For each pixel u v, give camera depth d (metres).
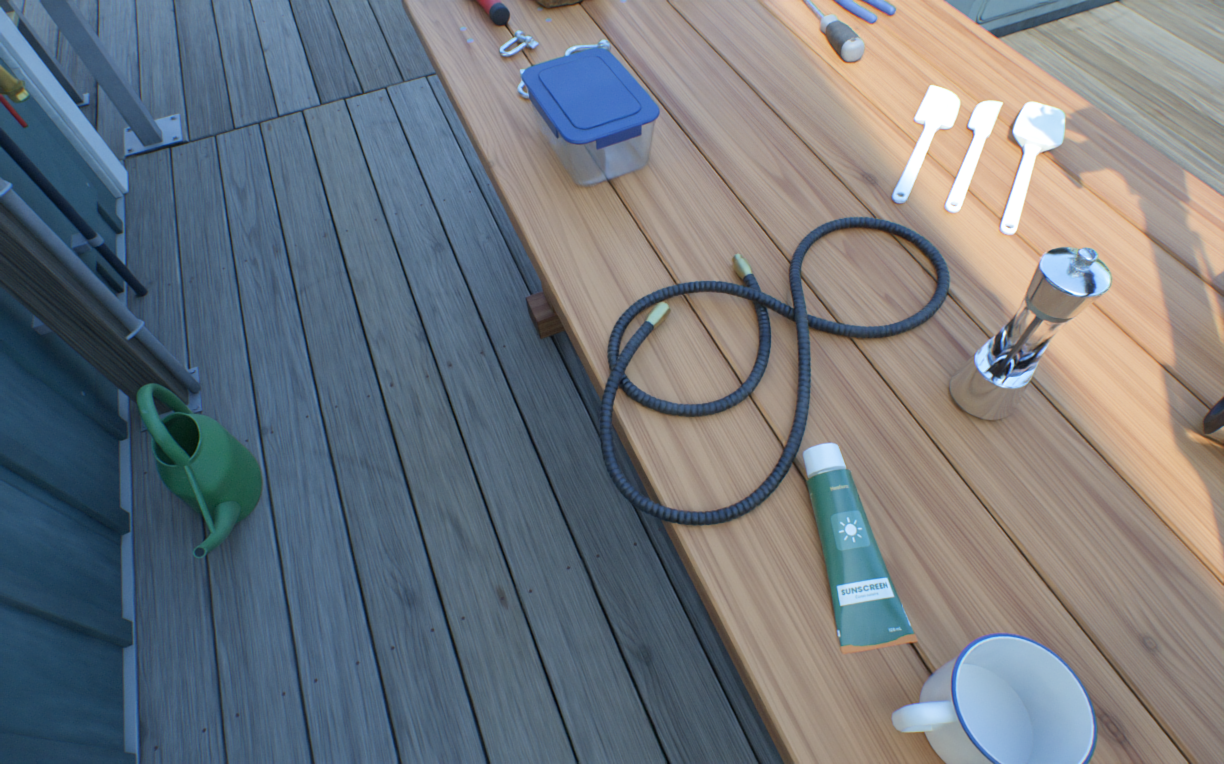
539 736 1.197
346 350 1.694
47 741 1.017
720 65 1.008
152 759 1.196
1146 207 0.812
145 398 1.268
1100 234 0.790
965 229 0.802
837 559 0.568
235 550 1.410
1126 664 0.531
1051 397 0.671
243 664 1.282
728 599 0.571
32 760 0.977
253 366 1.677
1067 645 0.540
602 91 0.841
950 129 0.907
